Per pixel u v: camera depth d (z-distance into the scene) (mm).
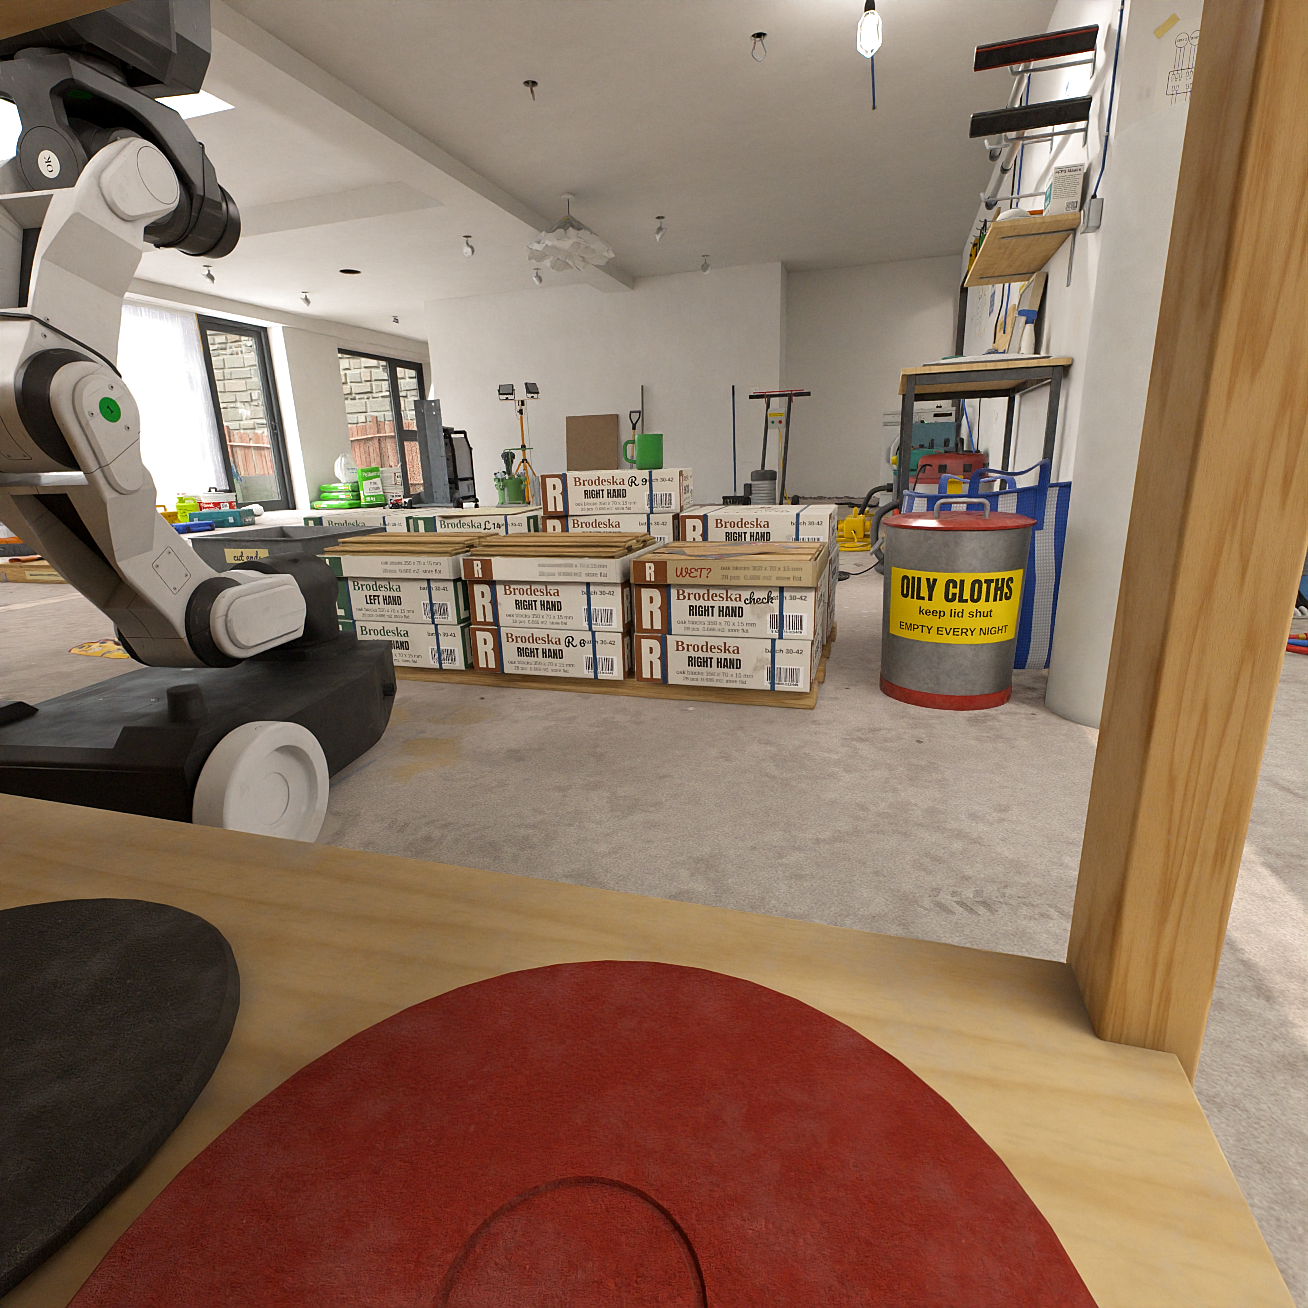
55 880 535
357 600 1714
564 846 982
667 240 6253
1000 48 2339
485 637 1631
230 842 582
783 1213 241
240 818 844
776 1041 312
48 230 850
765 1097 285
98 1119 317
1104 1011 358
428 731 1422
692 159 4565
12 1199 283
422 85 3570
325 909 489
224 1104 341
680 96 3762
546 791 1147
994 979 405
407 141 4000
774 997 337
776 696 1488
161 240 1054
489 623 1621
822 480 7948
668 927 459
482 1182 255
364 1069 304
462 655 1667
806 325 7584
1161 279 1124
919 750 1258
